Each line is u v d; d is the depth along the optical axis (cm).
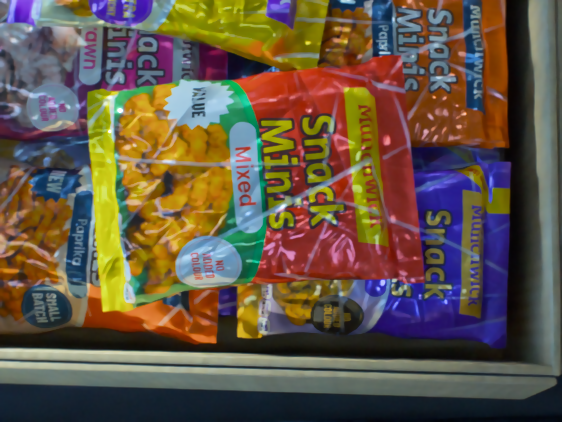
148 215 39.5
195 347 50.0
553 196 38.8
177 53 42.4
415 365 38.1
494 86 43.1
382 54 41.8
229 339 49.9
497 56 43.4
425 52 42.1
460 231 41.2
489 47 43.4
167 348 50.1
